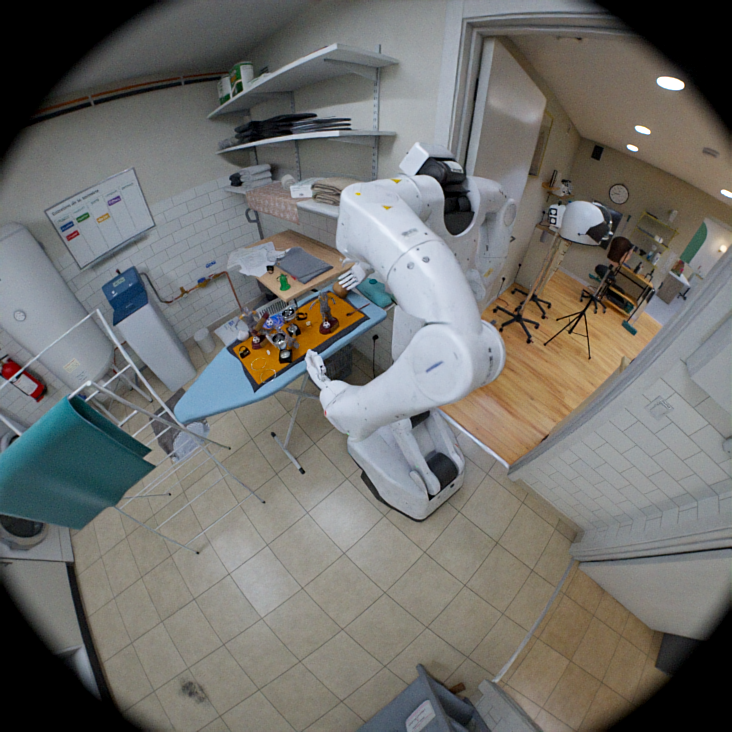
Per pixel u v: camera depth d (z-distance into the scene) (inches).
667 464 22.84
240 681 25.73
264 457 61.51
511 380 78.77
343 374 78.89
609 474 33.43
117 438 20.42
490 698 21.83
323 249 58.86
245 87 31.26
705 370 13.29
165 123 35.51
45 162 19.99
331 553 47.83
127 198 40.95
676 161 37.01
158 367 63.18
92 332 43.71
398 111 26.35
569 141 66.67
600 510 38.20
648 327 107.25
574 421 37.80
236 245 78.49
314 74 23.91
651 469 25.60
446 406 72.55
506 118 26.41
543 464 46.32
